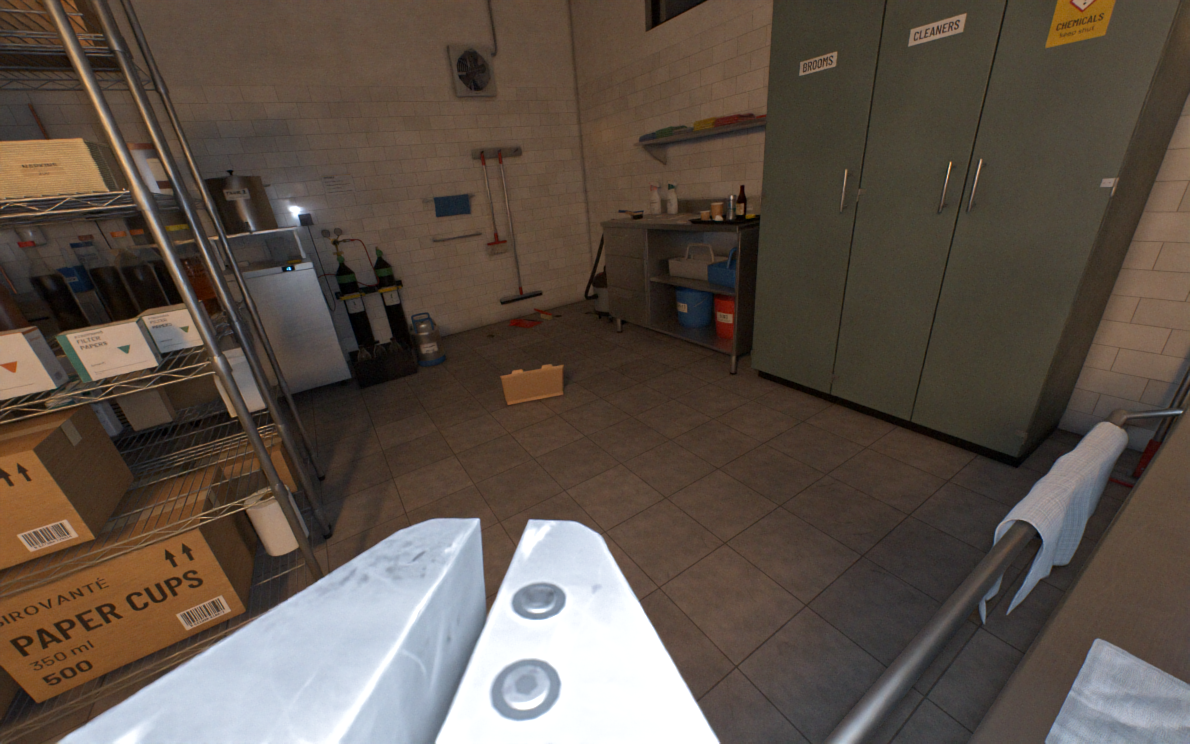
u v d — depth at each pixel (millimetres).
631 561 1480
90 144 894
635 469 1940
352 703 50
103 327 963
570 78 4001
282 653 58
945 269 1670
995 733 239
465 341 3863
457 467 2092
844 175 1824
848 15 1688
